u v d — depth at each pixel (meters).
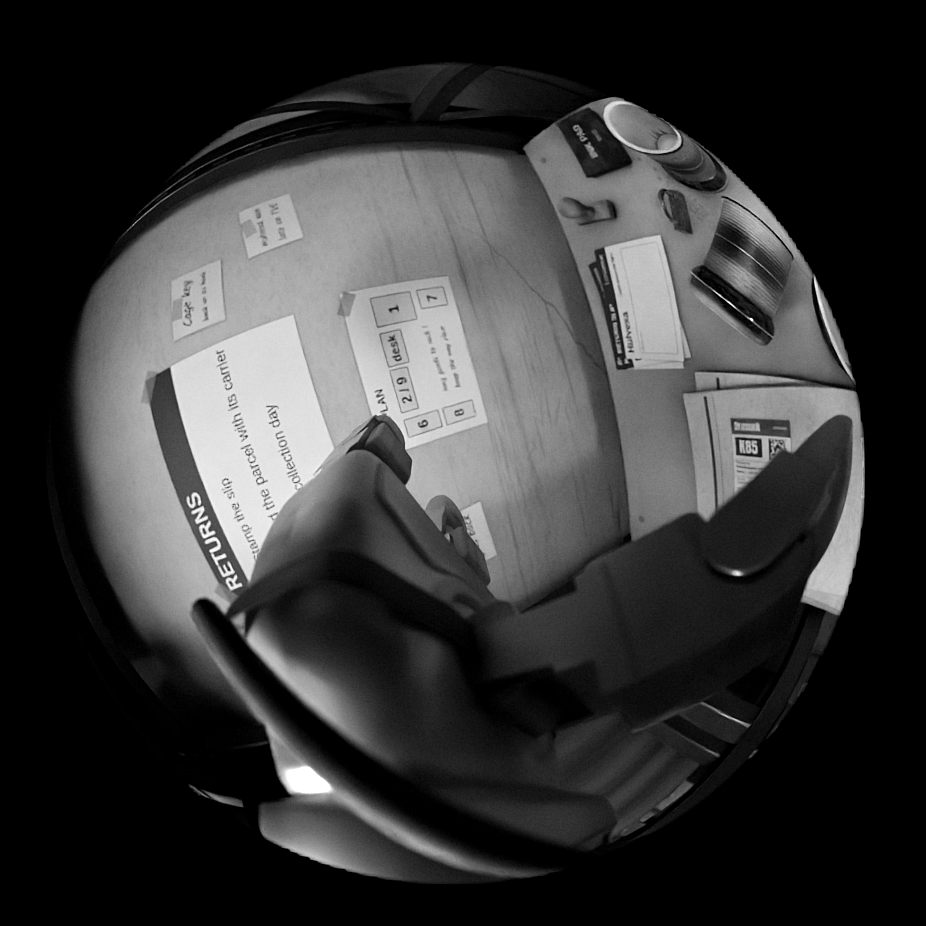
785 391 0.187
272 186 0.277
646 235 0.263
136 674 0.211
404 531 0.064
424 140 0.278
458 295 0.412
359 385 0.380
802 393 0.166
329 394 0.367
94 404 0.224
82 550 0.222
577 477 0.537
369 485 0.068
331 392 0.368
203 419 0.307
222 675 0.339
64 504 0.196
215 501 0.325
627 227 0.278
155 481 0.288
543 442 0.498
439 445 0.432
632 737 0.328
